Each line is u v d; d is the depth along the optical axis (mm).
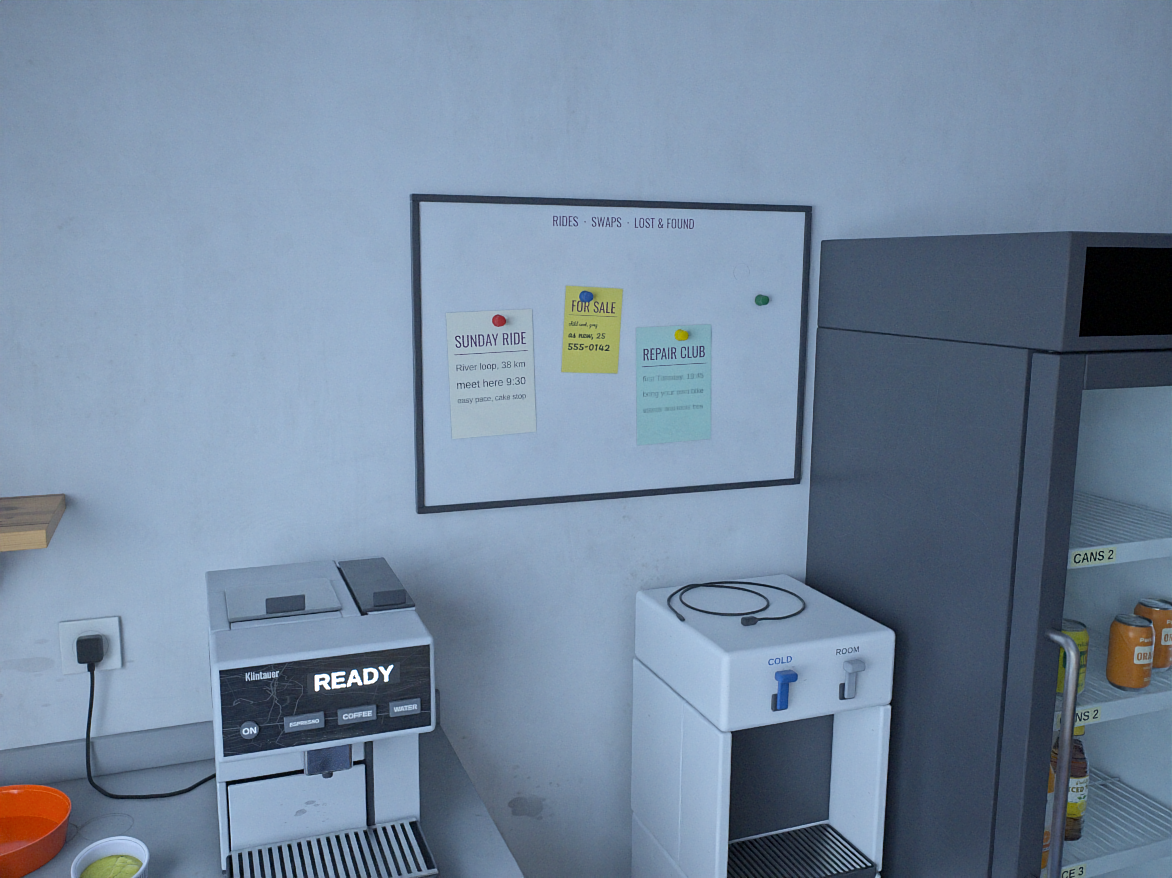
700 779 1654
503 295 1715
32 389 1502
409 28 1609
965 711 1589
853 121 1914
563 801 1921
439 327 1685
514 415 1753
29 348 1492
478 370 1718
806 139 1886
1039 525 1430
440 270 1671
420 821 1478
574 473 1810
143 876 1289
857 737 1752
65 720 1589
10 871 1322
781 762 1791
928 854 1689
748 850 1751
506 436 1755
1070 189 2119
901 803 1748
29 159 1455
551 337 1756
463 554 1776
